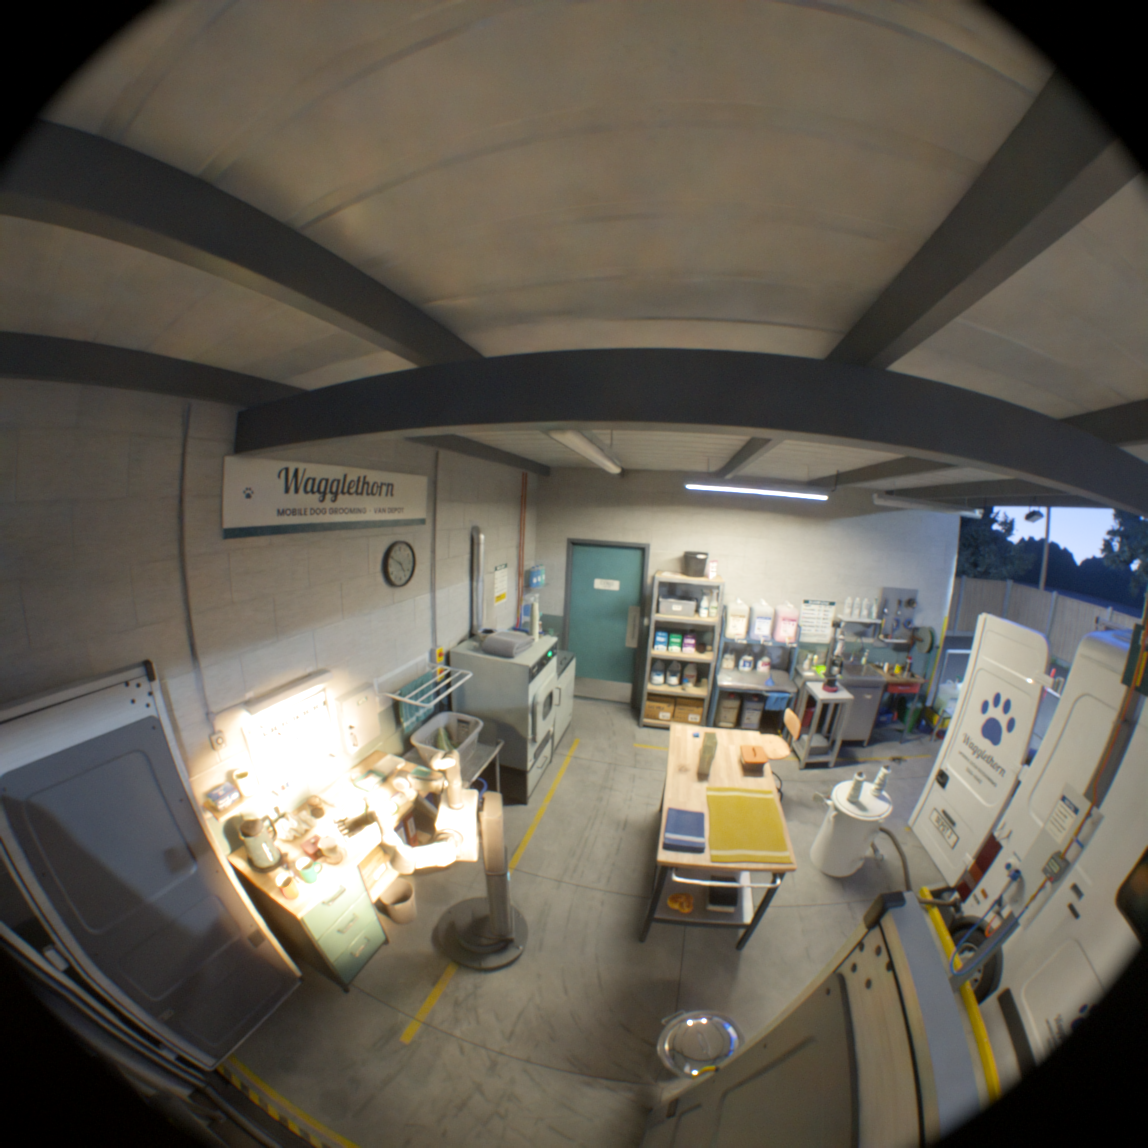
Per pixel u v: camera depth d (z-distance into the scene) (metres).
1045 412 0.683
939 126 0.136
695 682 4.417
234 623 1.312
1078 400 0.496
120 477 0.780
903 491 3.309
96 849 0.404
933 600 3.641
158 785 0.724
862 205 0.341
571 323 0.951
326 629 1.855
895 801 2.520
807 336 0.829
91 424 0.631
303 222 0.444
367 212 0.457
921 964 0.183
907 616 3.744
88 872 0.332
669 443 2.684
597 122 0.310
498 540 3.889
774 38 0.127
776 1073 0.238
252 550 1.397
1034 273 0.252
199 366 0.915
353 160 0.330
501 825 1.490
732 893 1.631
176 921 0.567
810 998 0.319
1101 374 0.322
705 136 0.306
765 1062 0.283
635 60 0.201
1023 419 0.554
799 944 1.422
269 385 1.235
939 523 3.542
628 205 0.482
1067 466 0.509
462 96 0.254
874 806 1.890
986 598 8.493
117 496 0.778
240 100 0.147
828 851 1.985
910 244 0.379
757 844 1.555
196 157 0.198
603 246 0.600
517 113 0.291
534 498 4.764
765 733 3.887
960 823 1.578
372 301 0.691
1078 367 0.379
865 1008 0.201
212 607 1.206
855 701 3.496
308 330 0.878
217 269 0.367
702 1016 0.902
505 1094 0.645
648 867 2.284
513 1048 0.925
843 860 1.883
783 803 2.846
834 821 2.020
